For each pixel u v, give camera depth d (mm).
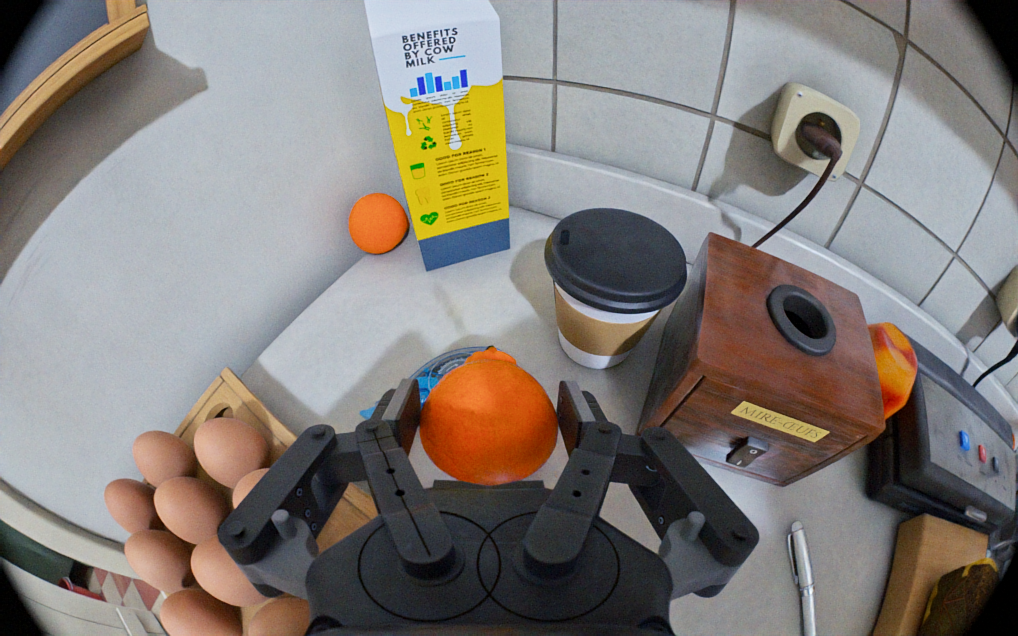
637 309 174
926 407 119
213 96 160
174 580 93
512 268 331
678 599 144
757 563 148
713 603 137
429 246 311
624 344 218
